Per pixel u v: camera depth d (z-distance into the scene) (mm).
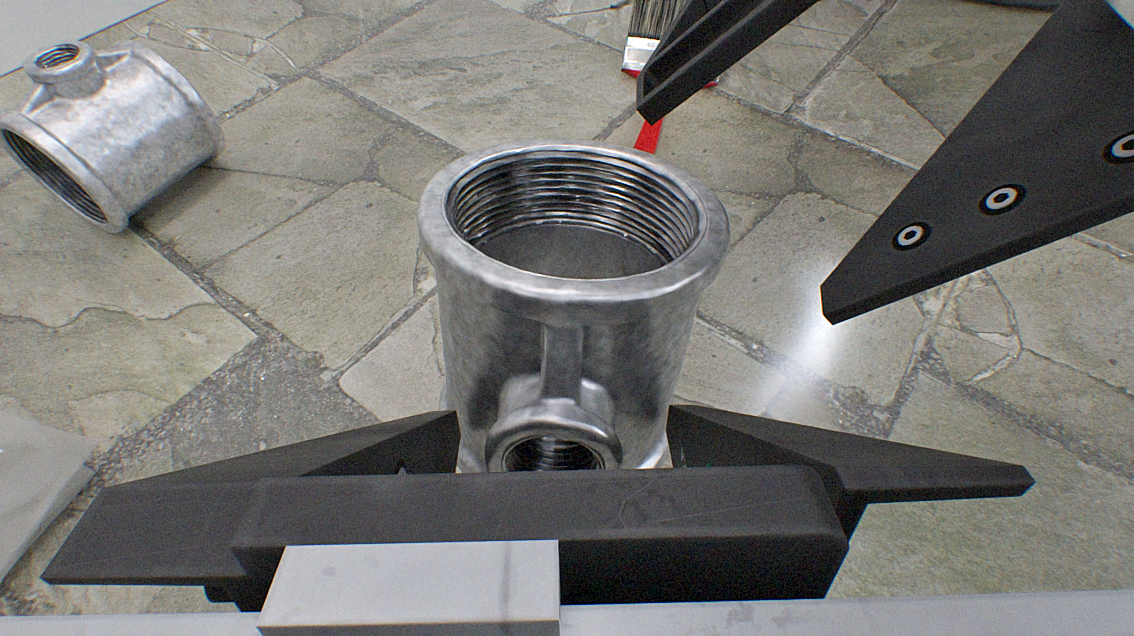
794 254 316
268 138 378
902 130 374
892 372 273
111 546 55
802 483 53
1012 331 285
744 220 330
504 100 398
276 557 50
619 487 53
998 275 305
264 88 410
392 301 301
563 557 51
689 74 106
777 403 265
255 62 428
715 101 394
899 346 281
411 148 370
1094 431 255
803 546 50
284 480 54
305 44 441
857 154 361
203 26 459
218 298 304
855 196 340
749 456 88
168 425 263
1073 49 133
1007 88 141
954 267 123
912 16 453
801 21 450
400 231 329
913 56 421
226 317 297
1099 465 246
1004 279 304
